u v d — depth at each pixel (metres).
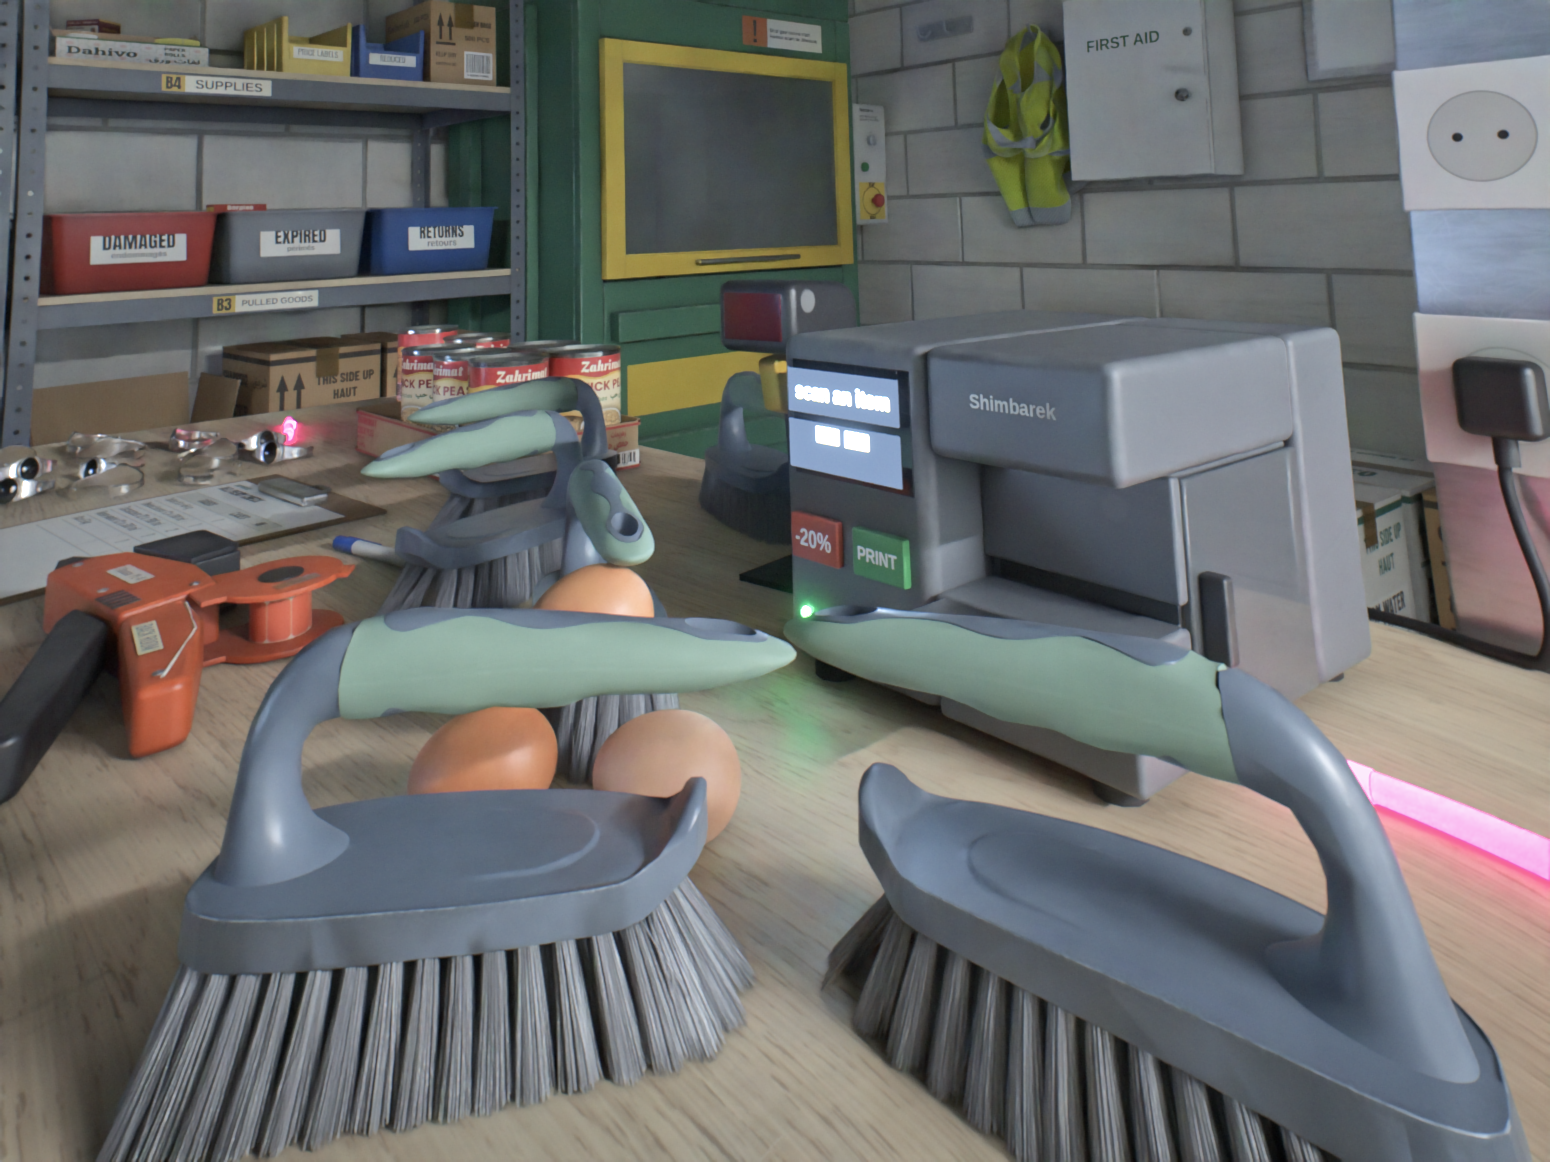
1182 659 0.318
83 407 2.404
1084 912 0.321
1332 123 2.504
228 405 2.382
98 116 2.624
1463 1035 0.290
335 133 3.003
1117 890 0.331
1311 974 0.298
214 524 0.921
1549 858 0.431
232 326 2.799
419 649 0.357
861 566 0.548
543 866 0.346
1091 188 2.948
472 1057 0.329
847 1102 0.320
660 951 0.338
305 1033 0.329
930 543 0.524
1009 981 0.326
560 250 2.698
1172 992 0.295
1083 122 2.793
